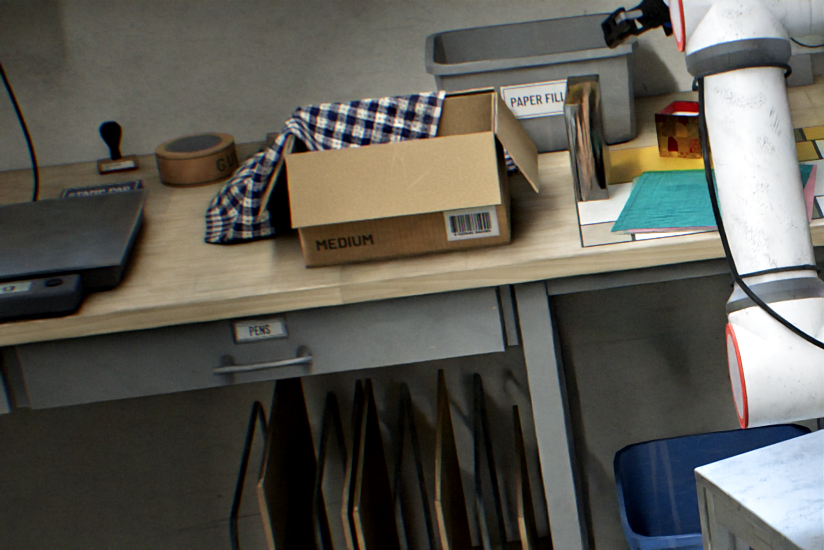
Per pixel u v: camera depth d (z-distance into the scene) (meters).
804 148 3.356
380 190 3.003
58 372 3.048
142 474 3.837
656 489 3.625
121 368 3.056
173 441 3.821
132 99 3.592
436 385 3.838
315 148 3.148
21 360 3.035
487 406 3.864
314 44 3.593
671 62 3.672
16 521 3.843
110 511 3.856
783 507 2.627
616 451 3.924
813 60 3.699
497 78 3.380
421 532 3.939
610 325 3.834
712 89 2.589
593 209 3.192
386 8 3.584
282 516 3.315
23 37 3.535
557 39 3.555
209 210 3.321
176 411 3.801
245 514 3.887
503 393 3.858
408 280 3.025
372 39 3.601
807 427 3.597
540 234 3.121
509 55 3.555
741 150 2.571
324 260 3.075
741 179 2.570
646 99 3.649
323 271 3.062
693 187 3.227
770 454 2.756
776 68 2.596
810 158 3.312
